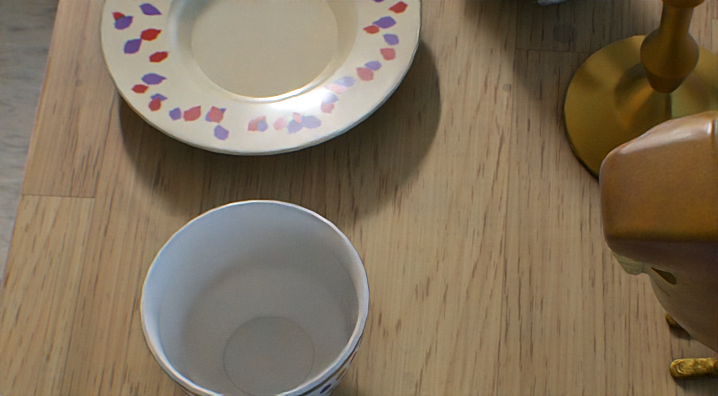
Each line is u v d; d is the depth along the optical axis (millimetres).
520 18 779
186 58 758
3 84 1788
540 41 773
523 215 732
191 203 735
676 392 694
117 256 723
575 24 777
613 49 764
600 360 700
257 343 697
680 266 589
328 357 686
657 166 583
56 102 759
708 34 775
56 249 725
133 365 700
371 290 715
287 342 697
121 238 727
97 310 711
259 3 777
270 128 731
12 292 715
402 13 757
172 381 696
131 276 719
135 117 755
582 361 700
